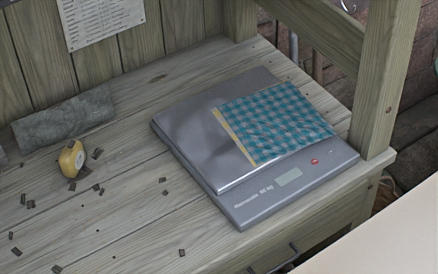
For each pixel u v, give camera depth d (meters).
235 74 1.485
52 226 1.175
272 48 1.555
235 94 1.367
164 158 1.296
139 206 1.206
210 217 1.182
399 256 1.035
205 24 1.564
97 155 1.303
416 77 2.509
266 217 1.177
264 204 1.164
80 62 1.403
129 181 1.253
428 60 2.481
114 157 1.303
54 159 1.304
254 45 1.566
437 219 1.087
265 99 1.348
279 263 1.286
